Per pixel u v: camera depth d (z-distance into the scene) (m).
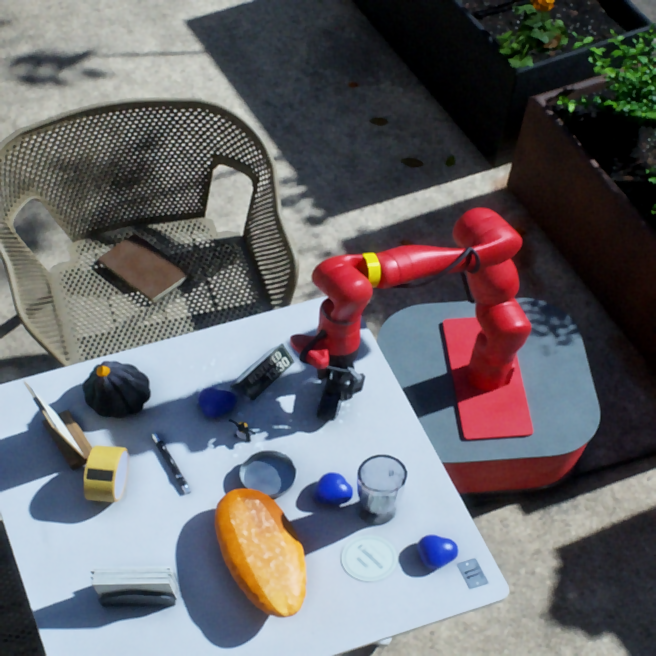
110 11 3.927
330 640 2.110
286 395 2.367
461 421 2.812
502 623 2.863
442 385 2.872
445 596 2.155
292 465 2.262
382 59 3.828
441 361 2.907
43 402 2.200
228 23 3.905
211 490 2.258
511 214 3.508
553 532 2.986
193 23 3.903
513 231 2.226
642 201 3.025
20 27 3.884
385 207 3.516
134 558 2.185
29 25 3.889
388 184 3.561
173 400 2.358
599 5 3.389
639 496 3.040
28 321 2.582
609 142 3.121
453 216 3.501
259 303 2.823
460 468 2.813
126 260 2.849
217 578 2.167
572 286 3.376
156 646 2.101
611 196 2.996
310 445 2.310
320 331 2.165
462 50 3.417
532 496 3.016
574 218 3.229
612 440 3.123
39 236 3.446
